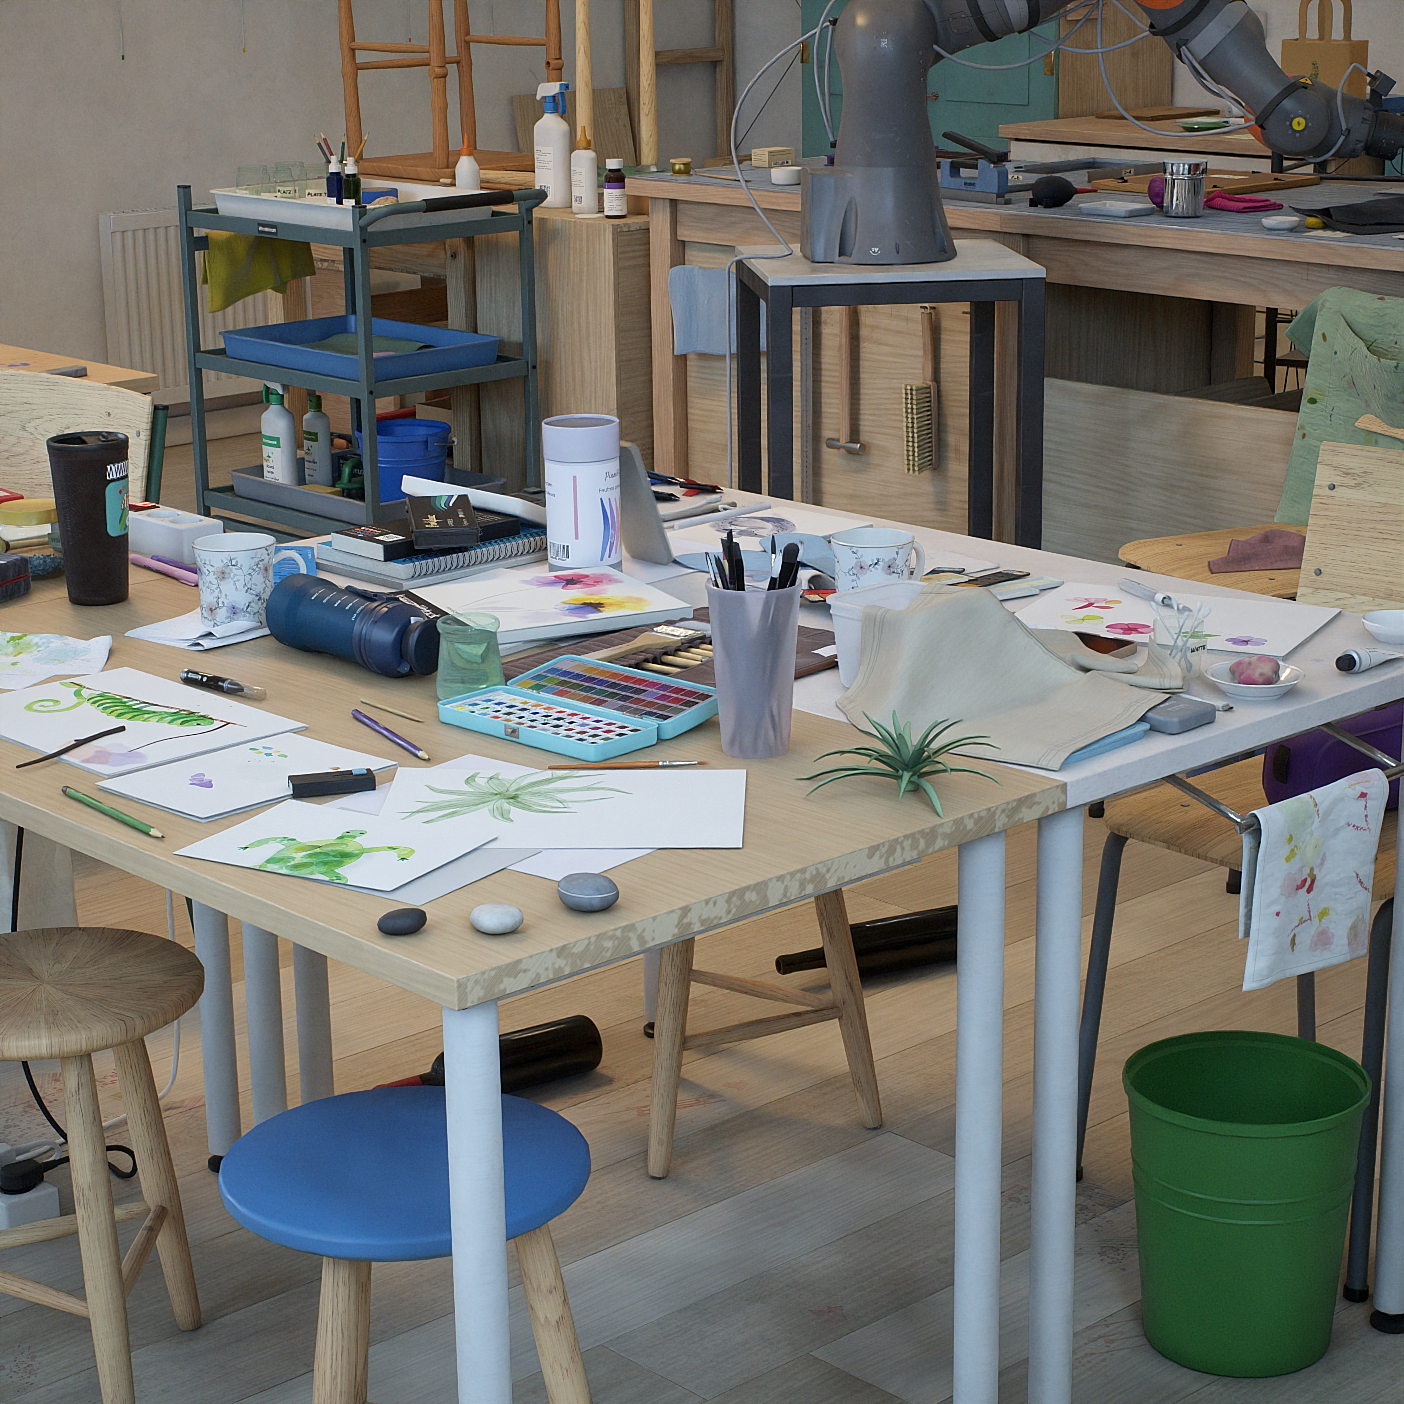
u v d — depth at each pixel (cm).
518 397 629.7
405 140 840.5
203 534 331.5
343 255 654.2
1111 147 723.1
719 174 590.6
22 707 272.8
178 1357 306.7
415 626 278.2
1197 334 570.2
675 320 589.4
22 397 414.7
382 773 252.1
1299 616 298.1
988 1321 258.7
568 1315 249.9
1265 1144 289.3
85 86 767.7
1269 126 480.3
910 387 544.4
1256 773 344.8
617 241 598.7
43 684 282.0
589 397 612.4
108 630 302.1
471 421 648.9
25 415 414.5
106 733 263.1
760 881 223.8
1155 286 503.9
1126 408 516.4
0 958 293.7
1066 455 528.7
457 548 322.5
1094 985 338.6
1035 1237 264.8
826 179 490.9
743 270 509.5
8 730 265.3
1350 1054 380.2
